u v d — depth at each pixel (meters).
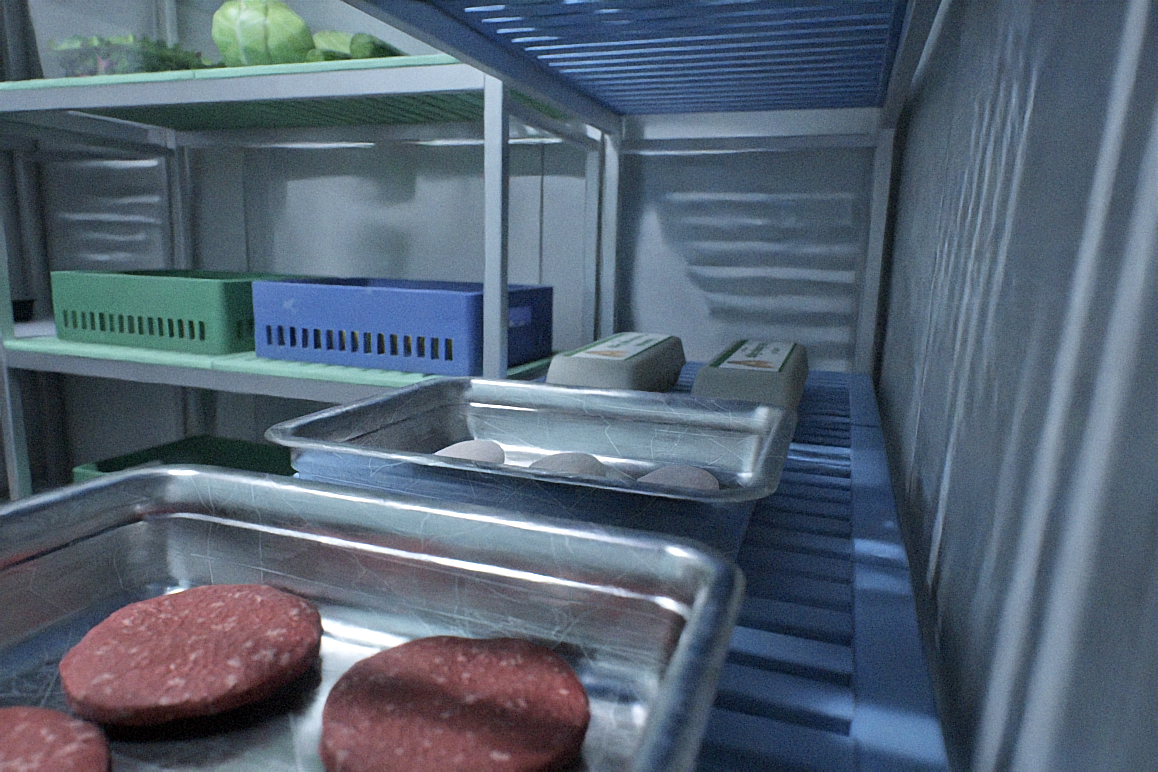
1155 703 0.153
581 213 1.398
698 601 0.270
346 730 0.261
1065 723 0.205
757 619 0.391
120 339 1.284
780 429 0.523
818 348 1.297
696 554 0.305
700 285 1.347
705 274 1.340
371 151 1.523
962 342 0.435
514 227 1.447
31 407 1.864
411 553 0.353
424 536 0.350
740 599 0.268
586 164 1.309
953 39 0.622
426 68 0.956
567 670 0.303
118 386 1.864
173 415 1.818
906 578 0.441
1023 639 0.253
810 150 1.250
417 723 0.263
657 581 0.314
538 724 0.268
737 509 0.398
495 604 0.338
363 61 0.982
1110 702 0.176
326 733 0.261
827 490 0.604
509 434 0.680
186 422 1.728
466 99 1.169
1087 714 0.189
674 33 0.784
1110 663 0.178
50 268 1.875
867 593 0.420
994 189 0.380
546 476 0.404
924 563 0.510
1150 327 0.172
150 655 0.299
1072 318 0.231
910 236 0.878
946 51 0.668
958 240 0.489
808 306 1.291
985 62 0.445
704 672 0.218
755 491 0.385
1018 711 0.251
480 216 1.466
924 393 0.598
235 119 1.440
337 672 0.326
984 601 0.317
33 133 1.322
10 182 1.772
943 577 0.427
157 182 1.718
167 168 1.622
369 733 0.259
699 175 1.316
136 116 1.437
